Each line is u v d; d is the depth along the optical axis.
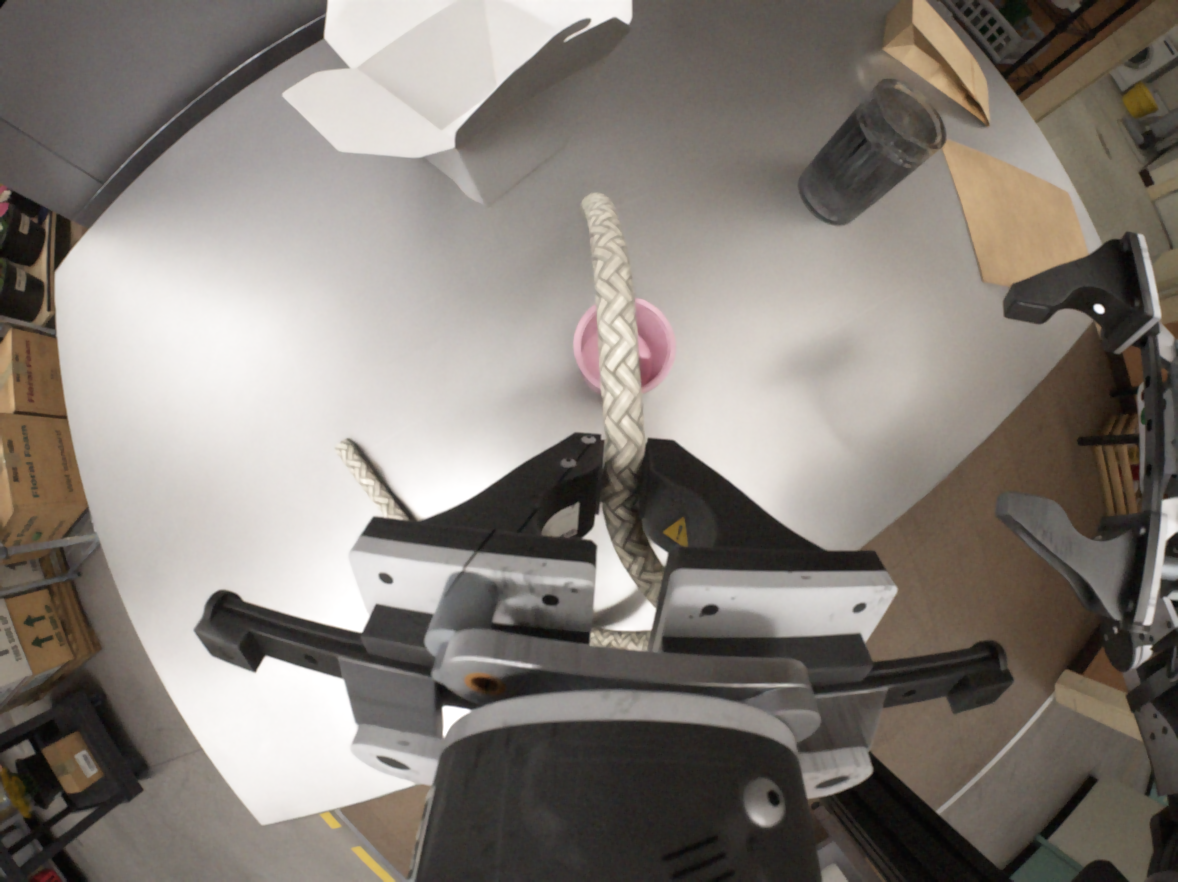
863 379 0.280
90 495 0.238
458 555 0.074
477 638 0.058
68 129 0.160
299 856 1.053
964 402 0.287
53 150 0.161
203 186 0.252
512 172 0.248
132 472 0.243
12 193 0.680
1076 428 1.306
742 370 0.274
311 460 0.256
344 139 0.152
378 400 0.260
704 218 0.276
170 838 0.990
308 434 0.256
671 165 0.276
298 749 0.247
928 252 0.289
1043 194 0.306
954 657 0.076
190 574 0.245
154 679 1.040
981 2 0.747
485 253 0.266
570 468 0.122
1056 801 1.289
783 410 0.276
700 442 0.271
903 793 0.294
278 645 0.074
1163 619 0.139
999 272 0.293
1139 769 1.391
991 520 1.253
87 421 0.239
